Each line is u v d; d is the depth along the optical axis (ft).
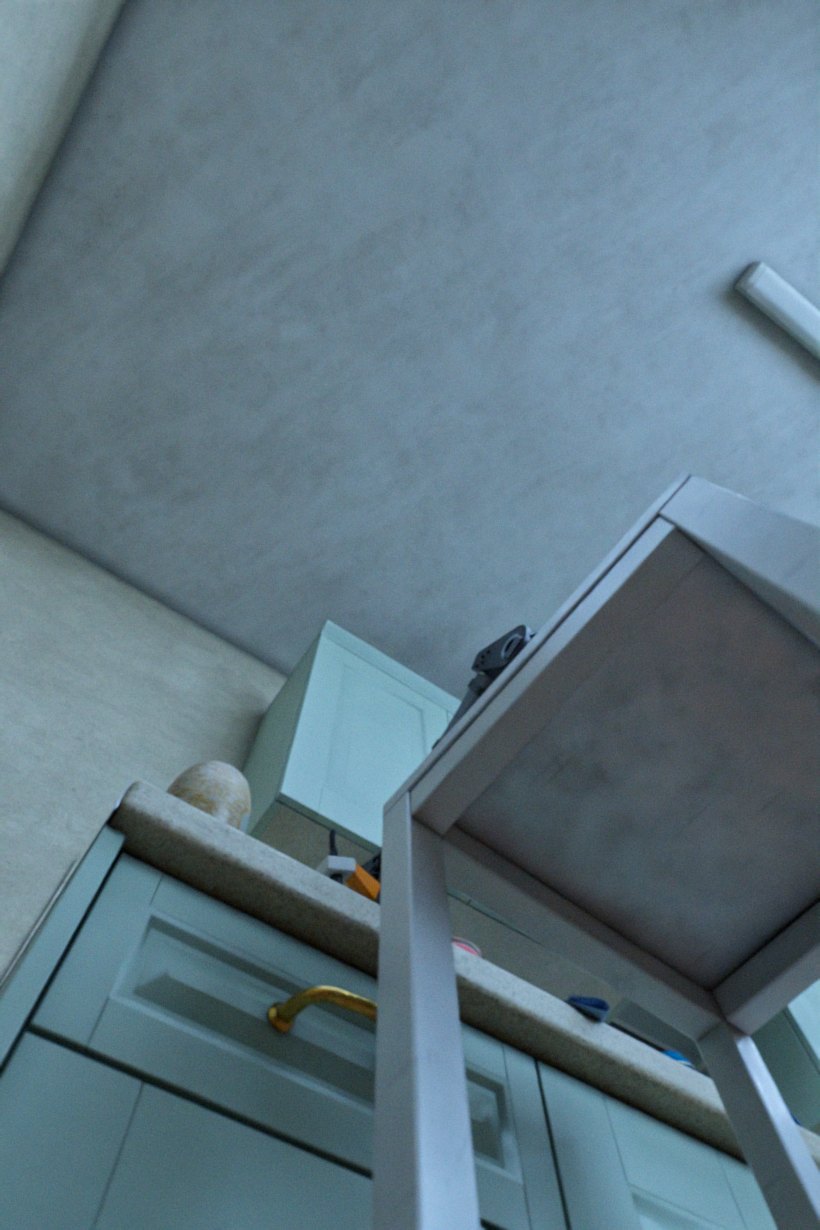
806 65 5.626
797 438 6.611
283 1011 1.620
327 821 3.954
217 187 5.825
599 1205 1.744
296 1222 1.307
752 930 1.875
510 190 5.876
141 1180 1.217
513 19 5.485
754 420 6.547
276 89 5.606
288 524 6.785
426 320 6.200
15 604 5.596
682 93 5.672
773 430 6.582
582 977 4.374
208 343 6.226
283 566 6.924
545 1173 1.727
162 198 5.843
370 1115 1.576
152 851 1.783
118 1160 1.221
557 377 6.383
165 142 5.711
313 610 7.084
